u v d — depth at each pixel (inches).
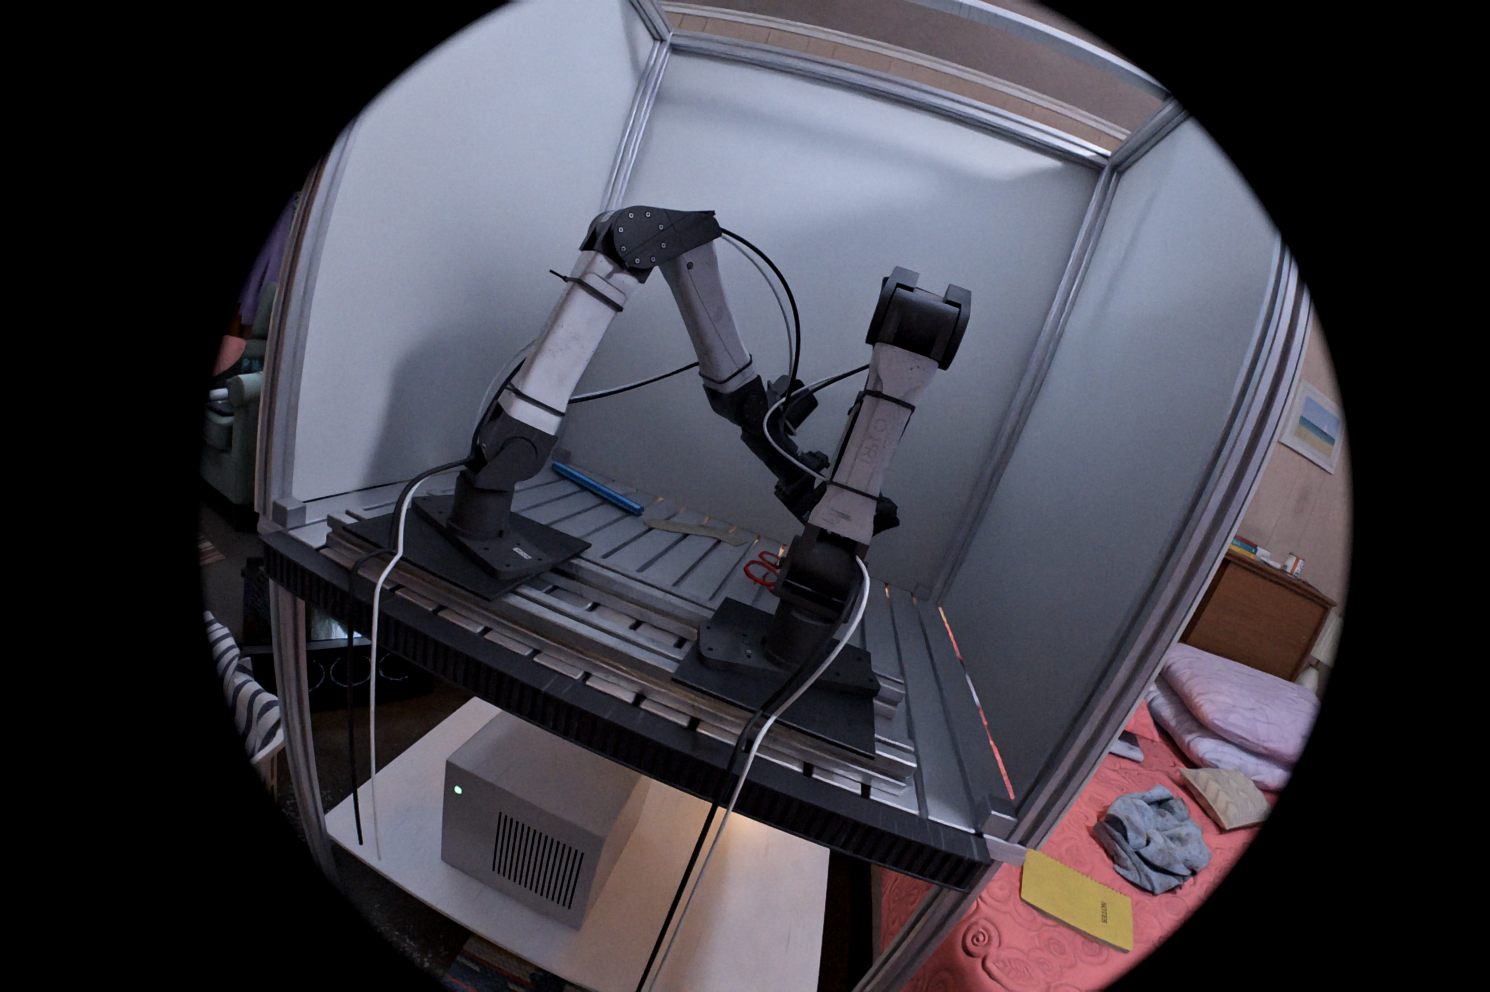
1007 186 33.71
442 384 29.30
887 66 61.20
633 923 30.76
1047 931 24.31
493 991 28.79
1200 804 40.46
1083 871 29.64
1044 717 20.26
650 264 20.25
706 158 36.55
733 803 15.92
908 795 18.27
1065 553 23.78
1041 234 34.07
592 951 28.03
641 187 37.76
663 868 35.52
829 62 32.61
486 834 28.18
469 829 28.37
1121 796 35.64
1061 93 56.21
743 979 29.33
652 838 37.70
